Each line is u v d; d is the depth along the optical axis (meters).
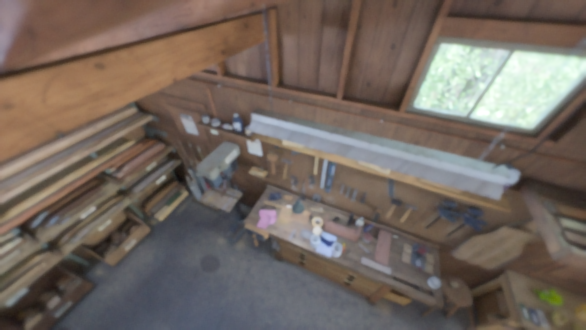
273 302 2.596
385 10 1.250
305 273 2.851
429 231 2.173
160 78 0.903
